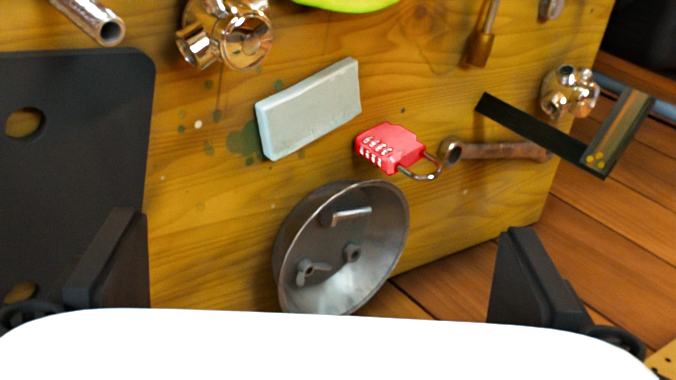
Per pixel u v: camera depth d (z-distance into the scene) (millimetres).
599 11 804
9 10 406
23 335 104
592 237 942
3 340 103
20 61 411
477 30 668
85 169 470
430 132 709
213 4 447
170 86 496
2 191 441
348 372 98
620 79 1561
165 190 534
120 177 490
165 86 493
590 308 807
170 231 556
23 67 414
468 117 738
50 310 137
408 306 750
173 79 495
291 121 564
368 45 599
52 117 439
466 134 750
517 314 159
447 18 646
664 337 779
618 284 855
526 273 156
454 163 739
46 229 472
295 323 109
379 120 652
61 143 451
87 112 452
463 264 836
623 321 792
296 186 622
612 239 946
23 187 448
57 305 136
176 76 495
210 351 101
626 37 1064
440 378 99
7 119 422
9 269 468
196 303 611
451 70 685
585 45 819
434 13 632
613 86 1100
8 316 134
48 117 437
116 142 475
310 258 675
